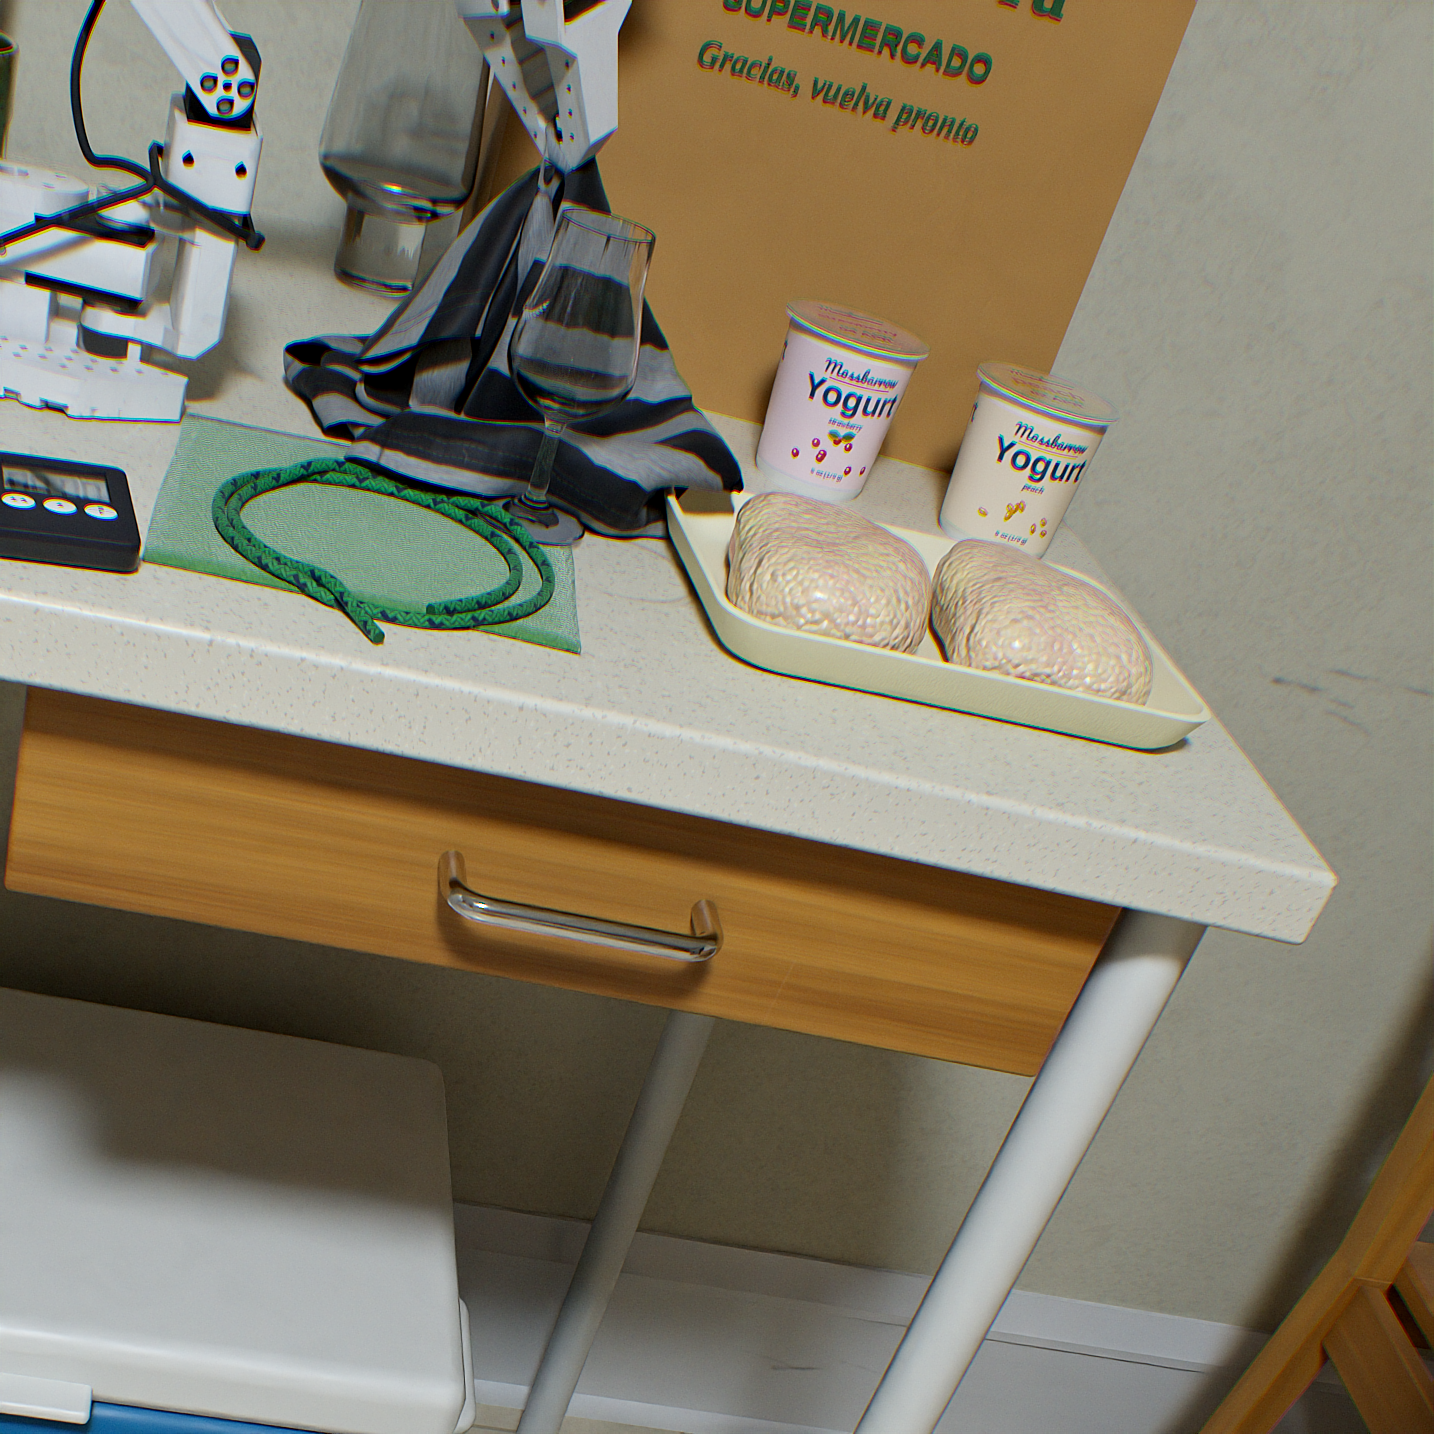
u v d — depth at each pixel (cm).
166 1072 132.8
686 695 69.8
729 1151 158.5
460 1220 160.8
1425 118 109.9
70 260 75.4
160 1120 128.8
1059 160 90.8
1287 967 149.0
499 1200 160.8
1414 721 135.6
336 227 109.6
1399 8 106.1
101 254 75.2
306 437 81.1
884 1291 167.7
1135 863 71.5
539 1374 163.8
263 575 68.4
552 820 72.9
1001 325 95.8
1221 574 128.2
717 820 73.1
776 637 71.3
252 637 64.9
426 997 147.8
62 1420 112.7
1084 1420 178.9
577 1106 155.0
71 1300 114.3
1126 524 125.8
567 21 71.5
